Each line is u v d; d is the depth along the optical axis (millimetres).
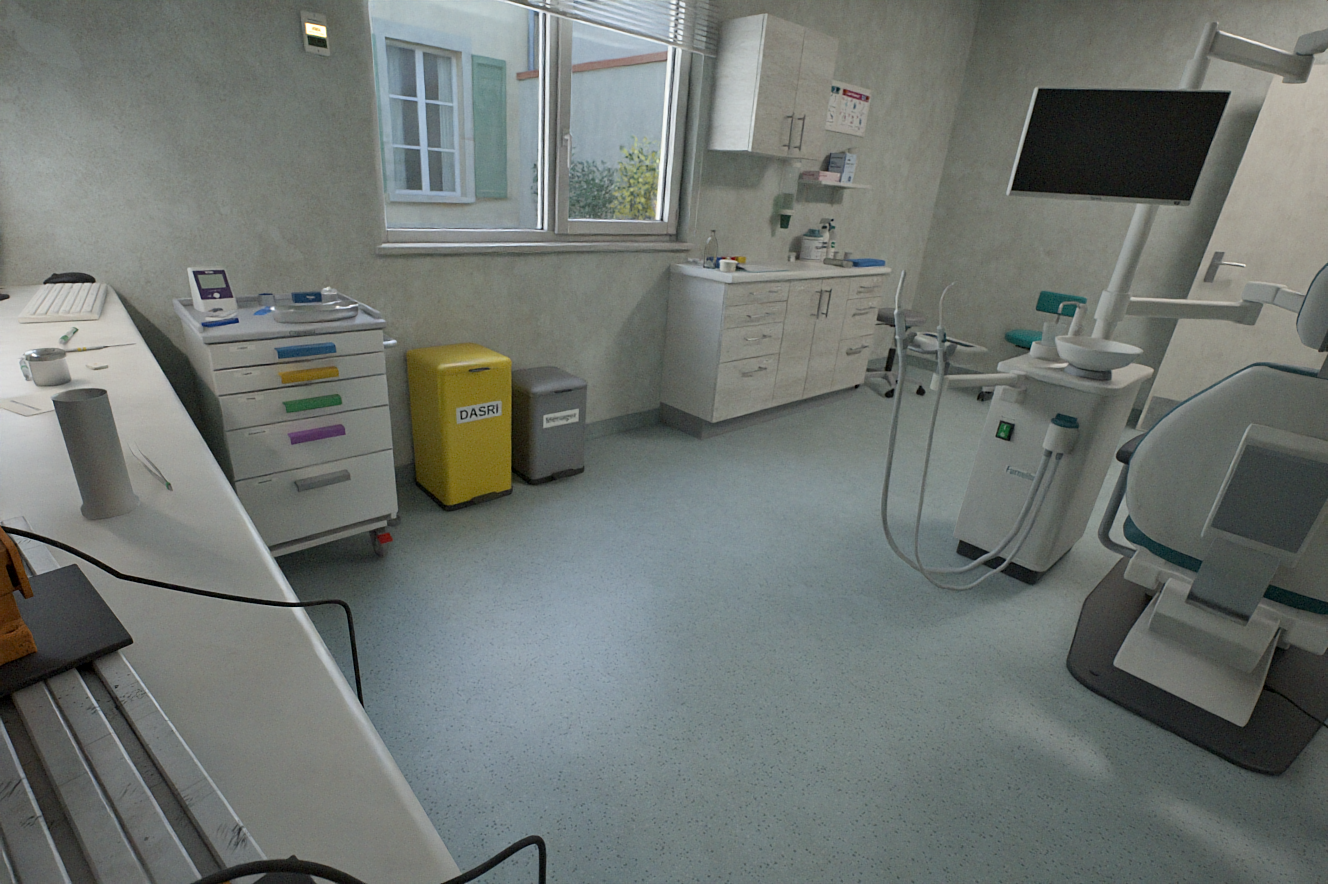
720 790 1430
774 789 1441
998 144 4516
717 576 2228
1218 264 3601
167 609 547
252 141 1991
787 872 1266
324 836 371
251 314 1869
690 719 1617
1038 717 1699
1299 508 1365
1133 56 3887
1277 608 1572
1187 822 1433
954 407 4296
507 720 1576
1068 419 2038
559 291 2924
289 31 1962
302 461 1877
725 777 1462
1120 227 4097
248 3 1878
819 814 1389
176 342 2032
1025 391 2147
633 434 3442
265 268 2126
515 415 2776
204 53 1850
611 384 3323
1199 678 1791
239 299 2012
